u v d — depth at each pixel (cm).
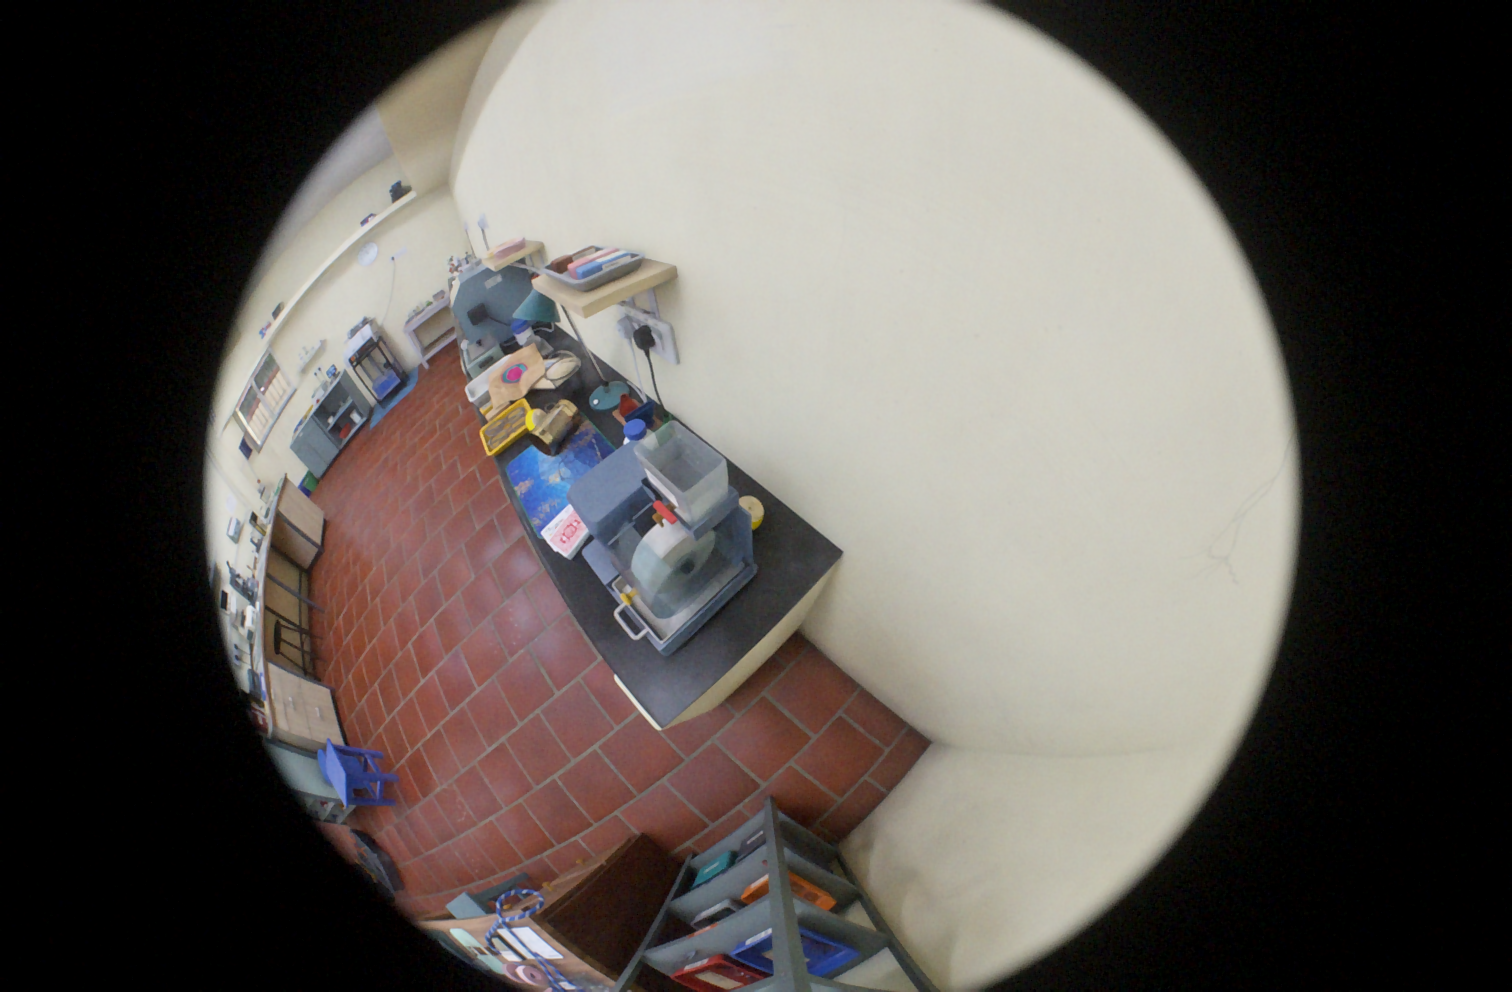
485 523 152.6
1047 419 19.2
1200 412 7.0
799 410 42.9
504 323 99.0
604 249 40.0
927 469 32.8
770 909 25.8
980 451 26.3
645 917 34.6
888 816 73.4
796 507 61.0
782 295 31.8
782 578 55.8
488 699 102.9
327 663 81.1
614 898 36.8
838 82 10.6
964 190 12.9
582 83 18.1
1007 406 21.7
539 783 85.4
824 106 13.2
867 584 59.1
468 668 109.4
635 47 11.2
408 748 75.5
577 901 28.3
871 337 27.9
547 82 18.3
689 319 46.8
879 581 55.1
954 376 24.0
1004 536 29.1
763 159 20.4
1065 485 20.5
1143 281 7.1
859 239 21.6
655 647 49.5
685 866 64.5
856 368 31.7
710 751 100.4
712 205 28.3
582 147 30.7
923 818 59.4
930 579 43.6
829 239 23.4
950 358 23.3
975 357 21.4
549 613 127.9
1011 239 13.2
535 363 89.3
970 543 33.7
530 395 84.9
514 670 112.2
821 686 113.5
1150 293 7.1
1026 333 16.9
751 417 52.7
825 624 93.7
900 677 77.0
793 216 23.8
